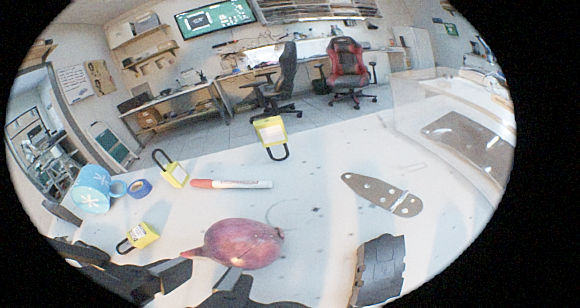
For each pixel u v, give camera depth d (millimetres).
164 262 58
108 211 261
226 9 2010
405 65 2427
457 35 1171
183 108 2951
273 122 260
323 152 304
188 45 2355
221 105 2551
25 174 454
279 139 278
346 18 2139
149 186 312
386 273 63
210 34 2299
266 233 134
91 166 308
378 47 2591
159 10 1857
